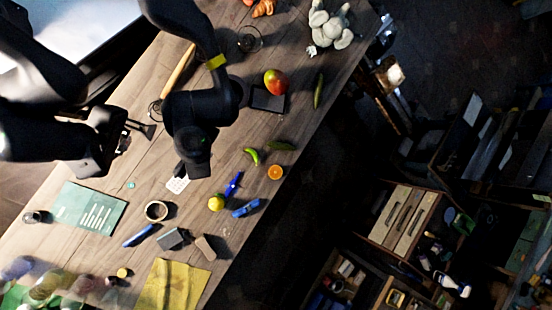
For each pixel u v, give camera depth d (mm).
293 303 2263
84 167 552
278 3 1100
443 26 2581
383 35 1610
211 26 534
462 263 2708
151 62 935
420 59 2510
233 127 1089
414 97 2543
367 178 2361
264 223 2045
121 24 942
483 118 1960
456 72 2751
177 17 491
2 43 379
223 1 1009
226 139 1084
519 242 2386
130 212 971
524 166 1560
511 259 2363
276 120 1165
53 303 1121
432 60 2579
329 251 2120
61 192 871
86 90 483
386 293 1535
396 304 1580
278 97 1142
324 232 2295
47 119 493
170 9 480
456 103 2817
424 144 2379
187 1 493
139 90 931
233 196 1129
